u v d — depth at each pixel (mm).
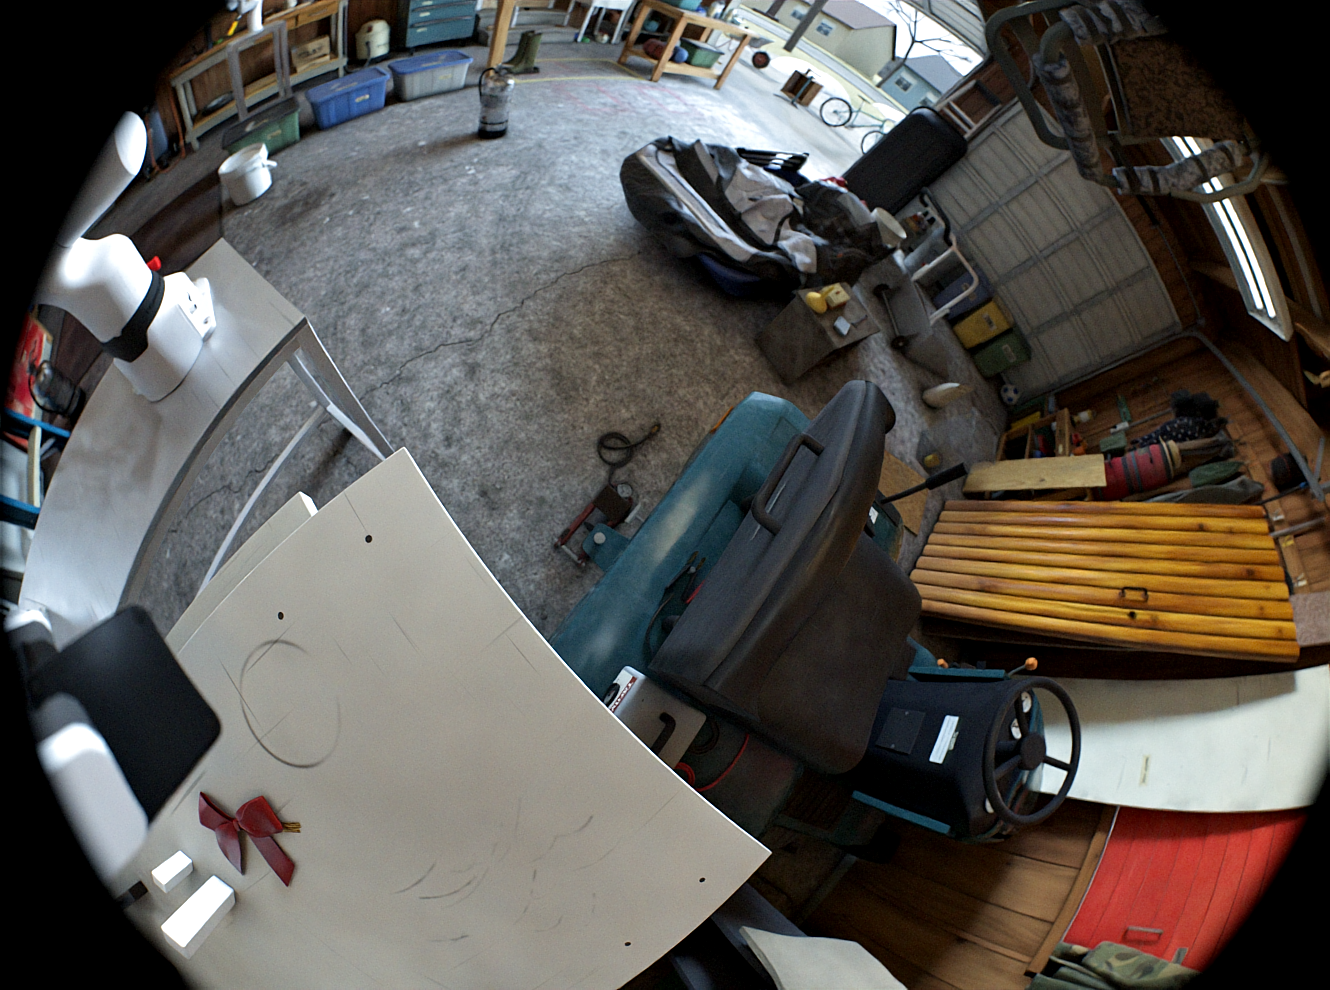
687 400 1544
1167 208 909
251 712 126
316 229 999
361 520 186
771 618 319
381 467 197
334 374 449
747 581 357
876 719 1054
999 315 2531
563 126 1703
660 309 1603
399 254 1167
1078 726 561
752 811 631
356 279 1075
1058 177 1576
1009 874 748
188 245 603
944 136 1796
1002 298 2757
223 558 612
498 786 184
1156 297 1478
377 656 175
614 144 1815
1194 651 569
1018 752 582
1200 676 587
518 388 1279
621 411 1418
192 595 626
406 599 189
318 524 173
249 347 281
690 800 226
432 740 176
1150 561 929
